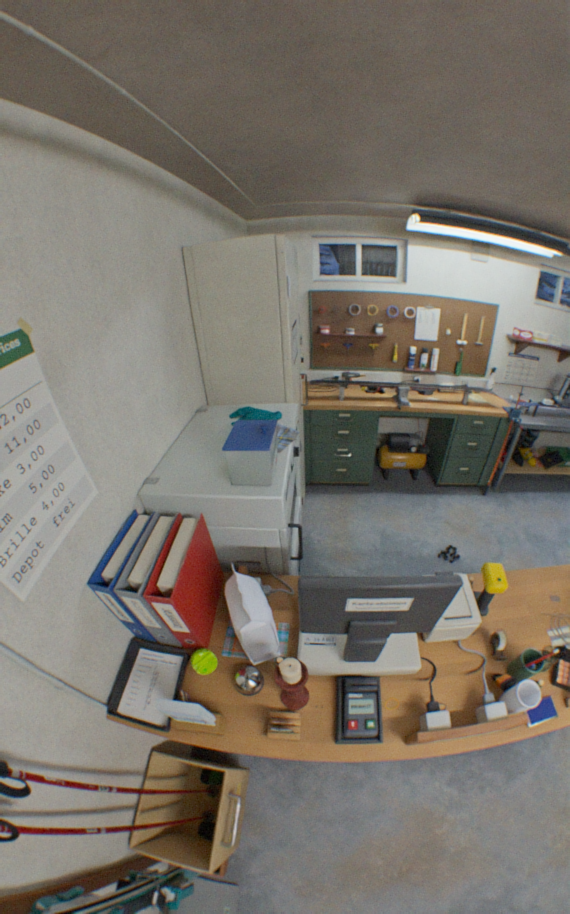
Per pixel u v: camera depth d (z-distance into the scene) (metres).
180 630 0.710
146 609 0.655
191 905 0.506
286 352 1.295
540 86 0.194
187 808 0.836
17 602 0.429
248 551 1.009
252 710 0.657
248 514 0.897
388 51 0.226
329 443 2.531
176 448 1.095
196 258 1.054
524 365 2.403
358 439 2.481
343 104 0.437
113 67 0.207
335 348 2.561
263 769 1.102
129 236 0.694
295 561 1.330
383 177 0.984
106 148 0.471
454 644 0.754
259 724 0.626
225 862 0.683
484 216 1.350
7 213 0.305
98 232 0.565
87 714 0.550
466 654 0.722
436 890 0.515
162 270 0.922
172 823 0.586
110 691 0.661
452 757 1.043
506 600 0.838
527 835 0.601
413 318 2.309
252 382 1.398
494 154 0.555
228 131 0.563
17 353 0.425
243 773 0.903
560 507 2.385
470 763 0.994
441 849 0.677
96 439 0.698
